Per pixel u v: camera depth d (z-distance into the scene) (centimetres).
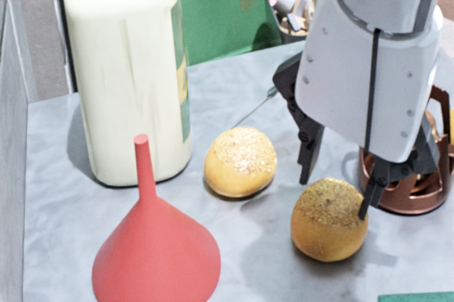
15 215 64.8
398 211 58.2
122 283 56.5
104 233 65.5
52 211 69.7
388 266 54.3
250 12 212.7
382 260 55.0
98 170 70.4
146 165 55.0
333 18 44.1
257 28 215.6
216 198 66.0
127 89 64.8
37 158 77.6
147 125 66.3
